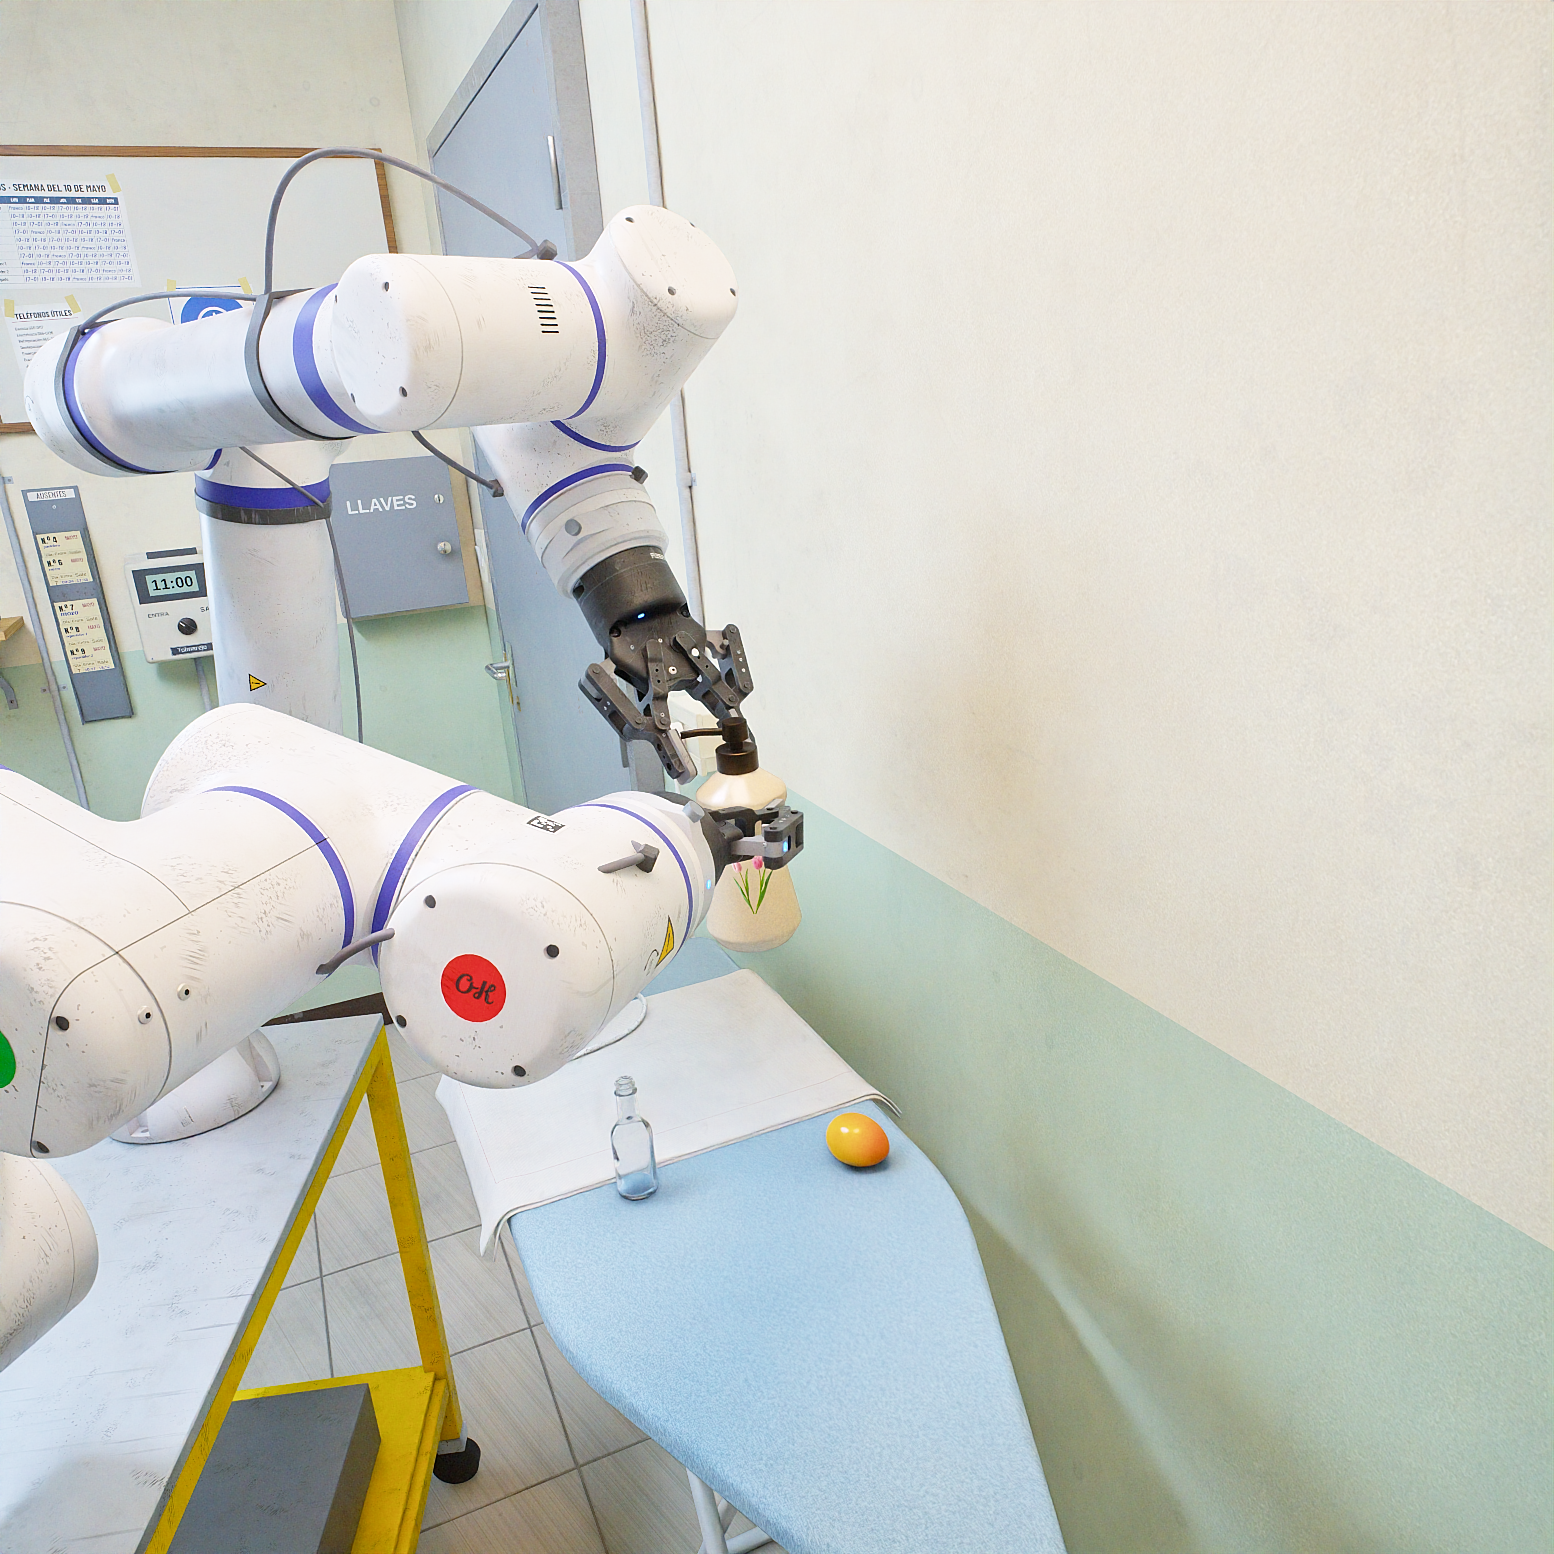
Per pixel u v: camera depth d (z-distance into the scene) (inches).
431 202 106.82
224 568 48.57
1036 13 30.04
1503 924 22.93
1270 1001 29.10
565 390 30.04
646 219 30.58
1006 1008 40.81
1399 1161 26.37
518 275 28.69
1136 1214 36.04
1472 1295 25.25
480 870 19.41
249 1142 52.22
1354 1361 28.81
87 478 104.59
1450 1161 25.12
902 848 45.72
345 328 27.97
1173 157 26.83
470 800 22.11
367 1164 103.73
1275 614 26.64
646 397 32.43
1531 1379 24.31
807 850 54.55
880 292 39.45
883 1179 40.89
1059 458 32.56
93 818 18.43
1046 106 30.35
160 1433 37.04
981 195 33.51
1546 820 21.73
